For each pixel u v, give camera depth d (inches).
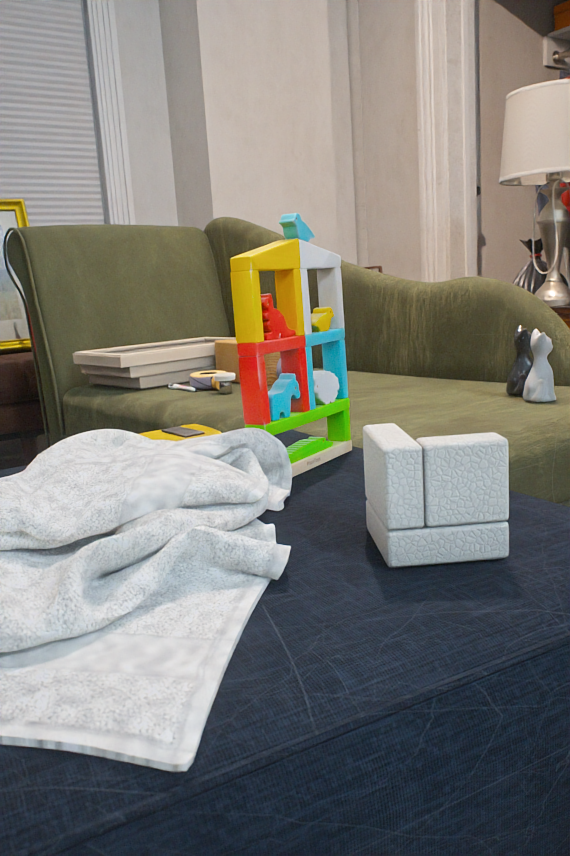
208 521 16.74
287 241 23.87
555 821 13.87
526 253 147.33
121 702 11.62
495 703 13.03
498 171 140.03
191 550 15.90
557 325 52.34
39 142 110.90
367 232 142.61
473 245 128.84
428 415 44.65
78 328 71.70
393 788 11.86
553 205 87.63
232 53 112.28
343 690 12.34
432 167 124.74
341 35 137.63
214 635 13.58
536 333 45.67
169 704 11.57
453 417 43.47
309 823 11.13
